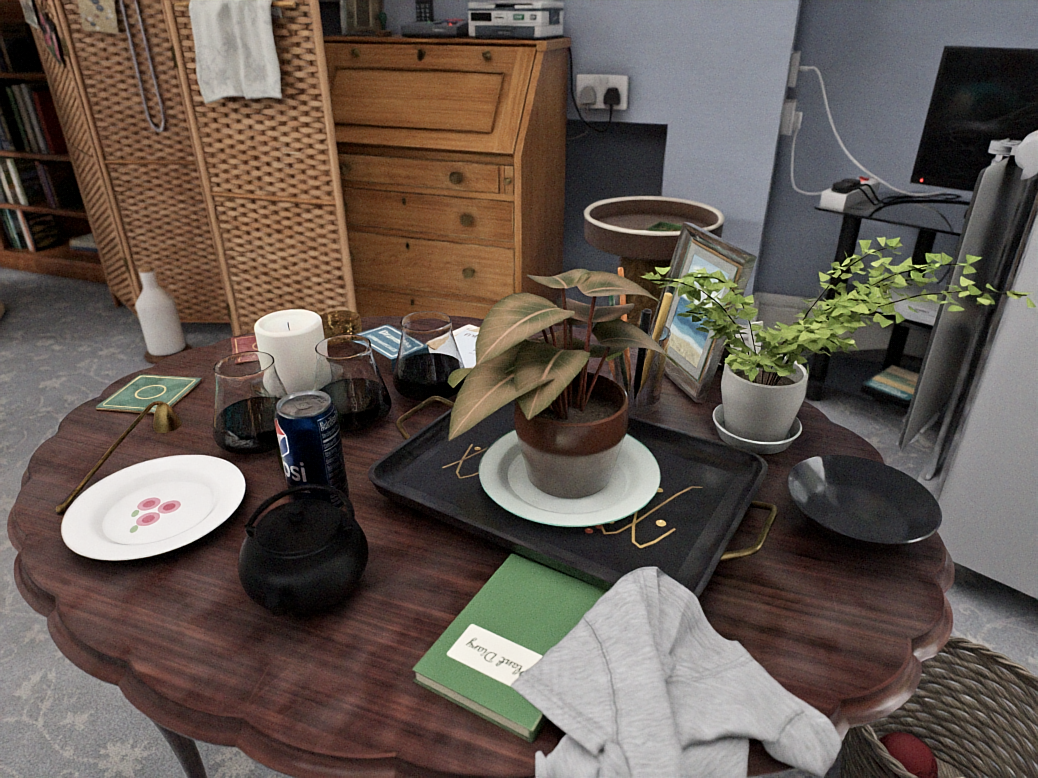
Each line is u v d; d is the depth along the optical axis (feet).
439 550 2.238
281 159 5.982
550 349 2.125
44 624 4.643
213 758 3.821
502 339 2.030
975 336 4.633
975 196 4.007
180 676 1.820
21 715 4.051
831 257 7.793
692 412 2.991
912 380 6.904
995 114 5.719
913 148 7.069
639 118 6.816
